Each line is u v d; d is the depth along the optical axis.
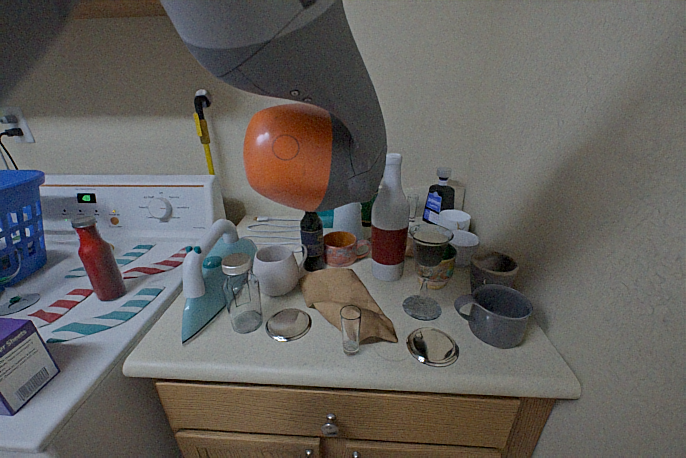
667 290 0.340
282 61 0.226
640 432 0.370
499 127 0.751
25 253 0.729
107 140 1.013
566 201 0.506
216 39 0.211
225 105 0.939
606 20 0.429
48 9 0.063
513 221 0.678
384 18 0.816
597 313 0.438
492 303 0.586
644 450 0.364
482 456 0.568
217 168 1.028
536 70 0.597
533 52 0.608
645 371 0.364
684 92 0.325
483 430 0.536
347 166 0.339
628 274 0.389
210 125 0.968
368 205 0.933
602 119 0.433
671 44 0.339
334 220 0.847
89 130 1.003
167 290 0.691
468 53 0.837
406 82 0.878
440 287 0.674
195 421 0.584
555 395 0.468
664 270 0.343
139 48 0.888
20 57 0.065
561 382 0.470
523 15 0.647
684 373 0.321
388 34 0.831
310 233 0.699
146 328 0.607
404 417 0.536
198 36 0.215
